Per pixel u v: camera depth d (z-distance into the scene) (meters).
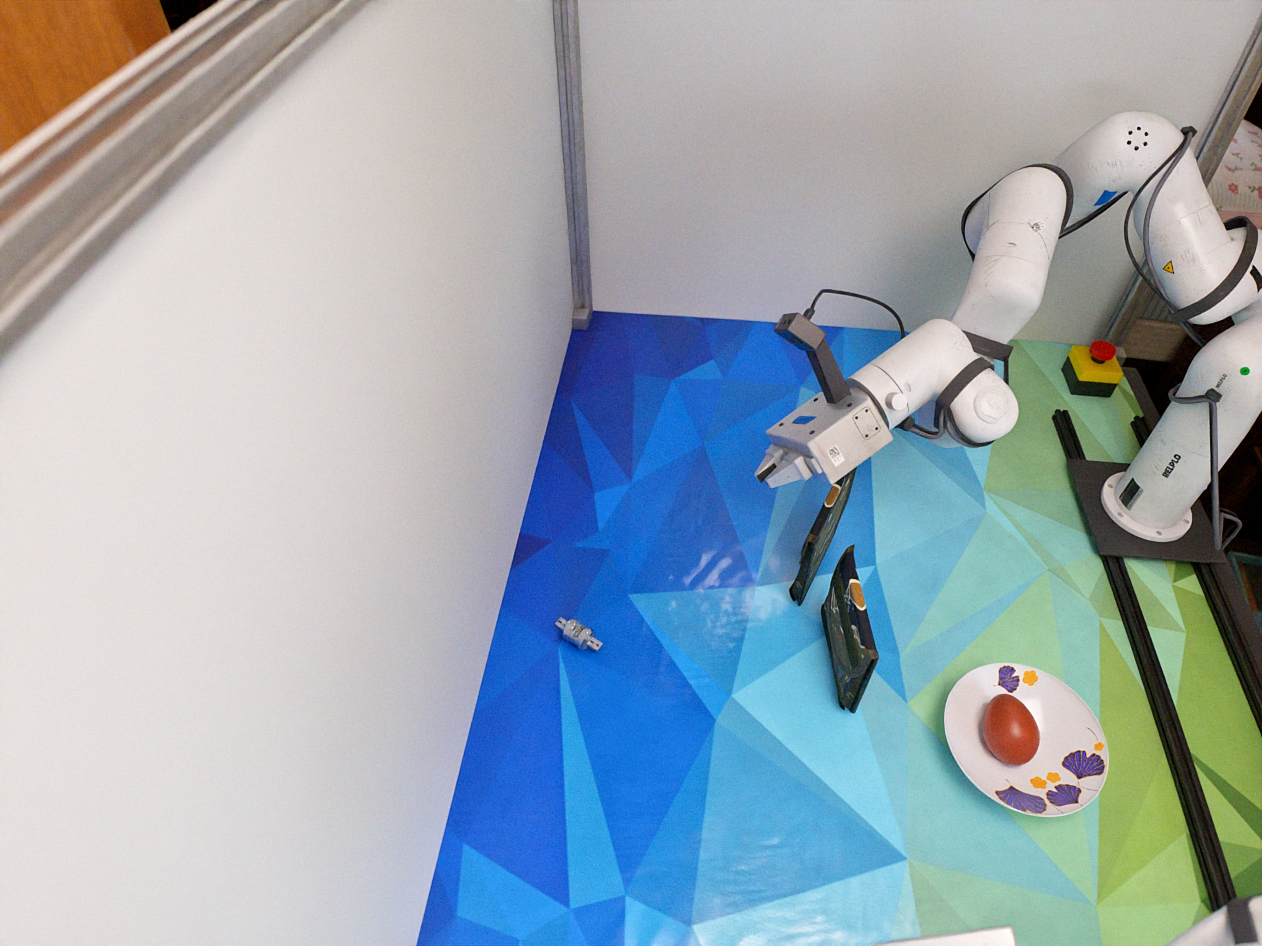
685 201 1.270
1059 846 0.816
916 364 0.851
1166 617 1.006
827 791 0.861
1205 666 0.956
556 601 1.031
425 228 0.646
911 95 1.105
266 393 0.425
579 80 1.131
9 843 0.267
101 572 0.309
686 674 0.959
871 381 0.854
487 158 0.805
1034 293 0.860
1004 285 0.859
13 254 0.222
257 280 0.407
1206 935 0.467
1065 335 1.378
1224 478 1.785
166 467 0.346
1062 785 0.838
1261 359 0.847
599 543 1.094
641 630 1.001
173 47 0.316
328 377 0.497
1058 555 1.075
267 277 0.416
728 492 1.156
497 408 0.932
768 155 1.197
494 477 0.943
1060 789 0.834
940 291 1.342
